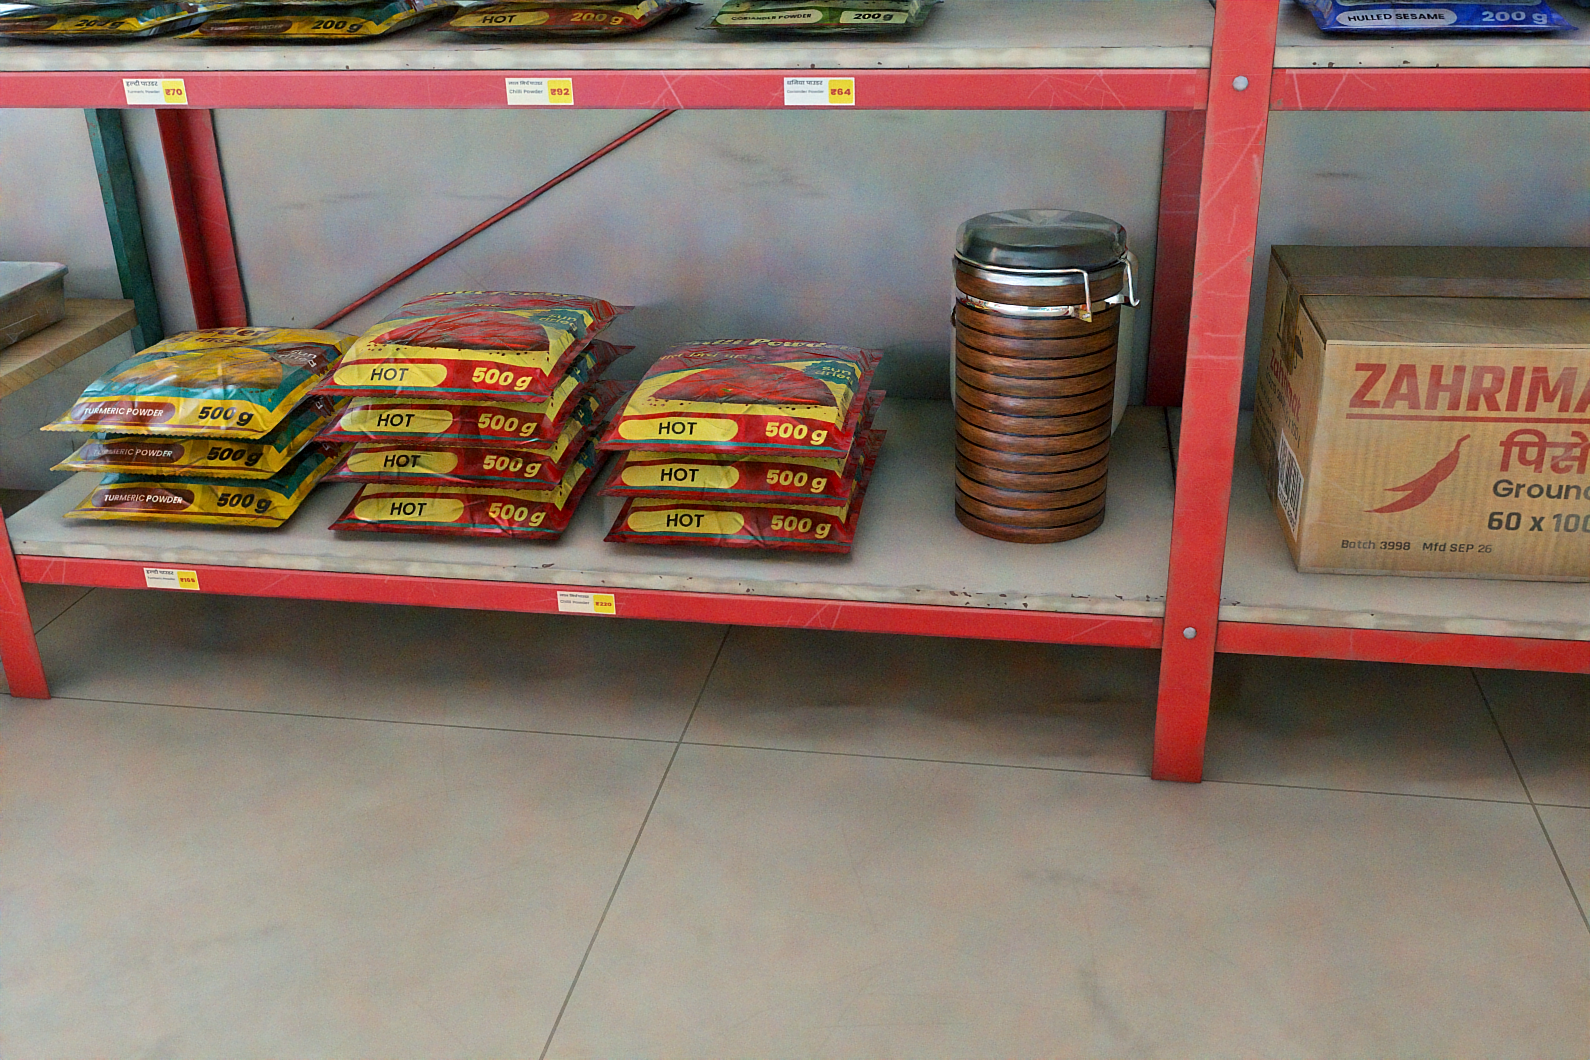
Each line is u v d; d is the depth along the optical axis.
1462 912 0.949
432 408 1.136
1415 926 0.939
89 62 1.006
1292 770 1.095
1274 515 1.157
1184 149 1.285
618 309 1.285
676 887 0.993
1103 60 0.898
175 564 1.160
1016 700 1.192
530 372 1.109
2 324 1.351
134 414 1.167
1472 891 0.967
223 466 1.164
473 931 0.958
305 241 1.464
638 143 1.369
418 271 1.457
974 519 1.138
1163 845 1.019
